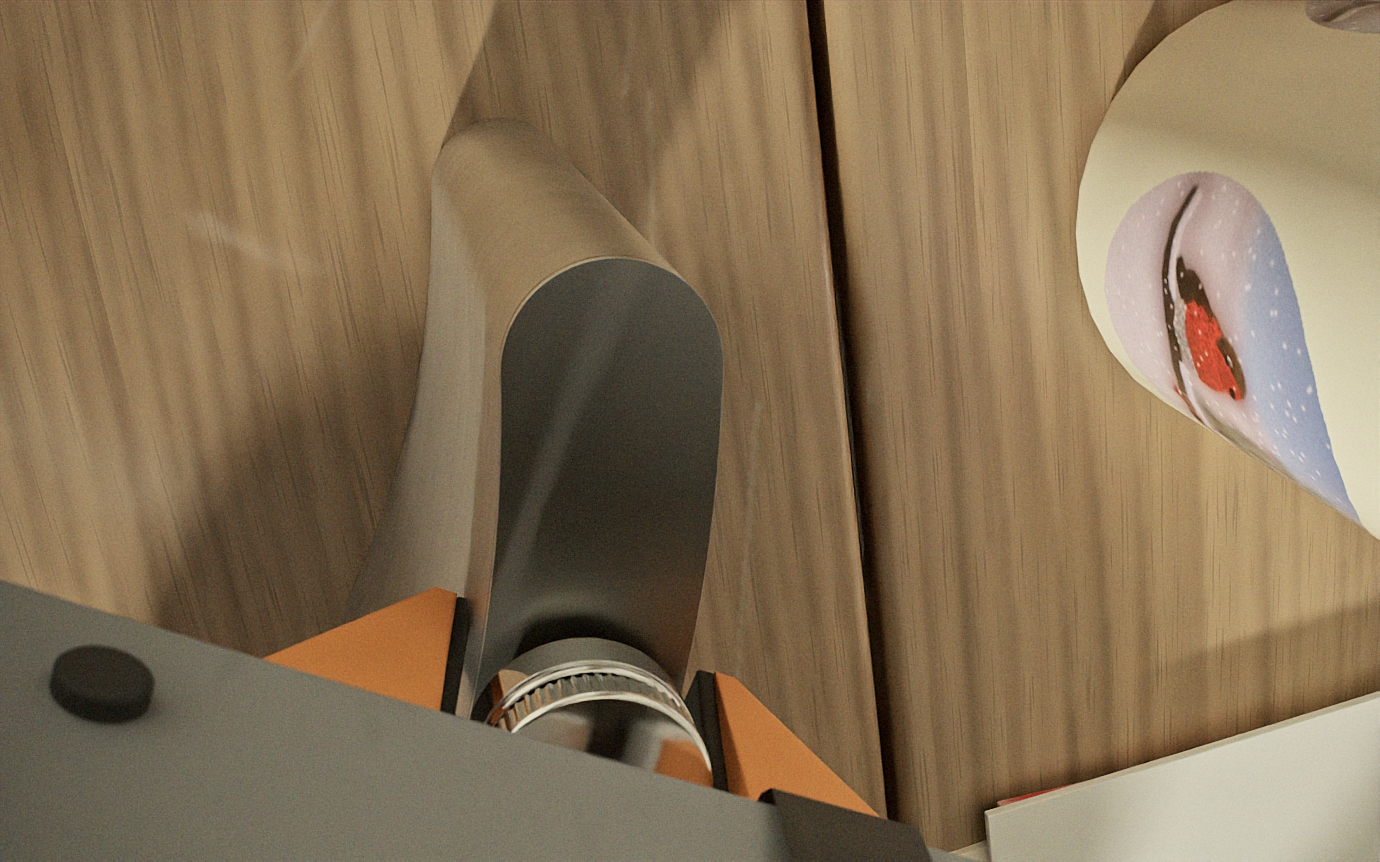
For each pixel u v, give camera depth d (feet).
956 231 0.861
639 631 0.502
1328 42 0.720
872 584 0.956
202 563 0.791
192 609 0.799
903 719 0.983
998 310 0.889
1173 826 1.068
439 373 0.685
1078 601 0.990
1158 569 1.002
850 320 0.874
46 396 0.729
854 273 0.856
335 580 0.820
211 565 0.793
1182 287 0.764
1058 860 1.044
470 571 0.529
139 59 0.683
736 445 0.868
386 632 0.476
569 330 0.455
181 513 0.777
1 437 0.729
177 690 0.296
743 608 0.911
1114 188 0.824
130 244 0.716
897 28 0.803
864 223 0.842
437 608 0.513
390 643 0.470
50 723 0.268
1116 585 0.995
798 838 0.338
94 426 0.743
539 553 0.480
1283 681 1.078
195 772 0.276
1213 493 0.992
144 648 0.303
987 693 0.995
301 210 0.738
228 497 0.782
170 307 0.734
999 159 0.852
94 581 0.774
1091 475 0.955
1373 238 0.620
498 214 0.552
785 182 0.817
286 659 0.429
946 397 0.900
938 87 0.823
